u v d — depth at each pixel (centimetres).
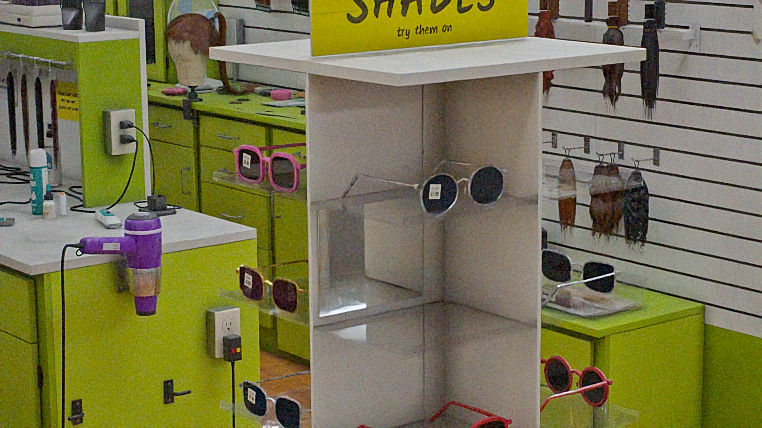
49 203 442.3
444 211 191.5
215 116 652.6
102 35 452.2
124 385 411.9
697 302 530.2
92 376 406.0
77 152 495.6
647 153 537.0
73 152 497.6
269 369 623.0
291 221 618.6
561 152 567.8
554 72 565.6
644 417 516.4
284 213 621.5
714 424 529.2
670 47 523.8
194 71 652.3
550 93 550.5
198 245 418.8
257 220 636.3
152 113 687.2
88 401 406.4
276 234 627.4
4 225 434.4
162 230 427.9
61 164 489.1
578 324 504.5
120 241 394.1
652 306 523.9
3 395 415.3
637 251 546.0
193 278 419.6
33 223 438.0
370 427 201.0
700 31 513.5
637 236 530.7
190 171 669.7
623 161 545.8
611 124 547.9
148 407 417.0
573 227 555.1
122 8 735.4
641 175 528.7
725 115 510.0
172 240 416.2
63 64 450.9
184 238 418.3
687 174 524.9
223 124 646.4
